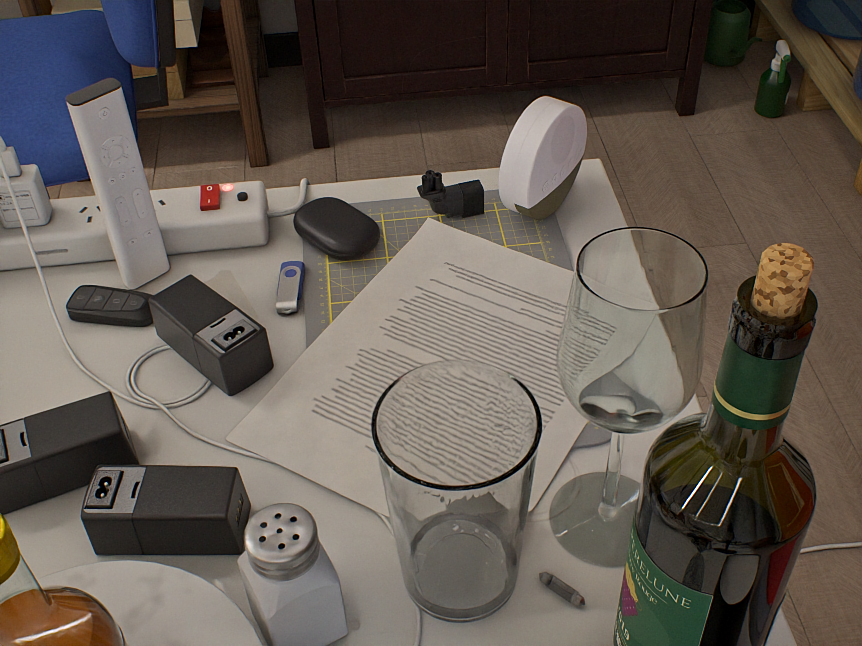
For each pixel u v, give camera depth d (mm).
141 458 723
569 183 903
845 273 1968
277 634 579
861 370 1786
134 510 639
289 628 582
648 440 722
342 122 2397
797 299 372
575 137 873
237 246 883
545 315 811
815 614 1451
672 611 475
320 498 694
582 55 2251
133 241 825
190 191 892
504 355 781
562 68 2258
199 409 755
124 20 1390
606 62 2261
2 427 692
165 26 1396
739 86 2461
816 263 1991
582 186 939
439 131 2358
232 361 742
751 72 2506
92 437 683
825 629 1434
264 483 705
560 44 2227
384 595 639
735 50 2500
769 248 374
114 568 606
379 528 675
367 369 774
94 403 705
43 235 855
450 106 2433
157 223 835
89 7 2064
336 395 756
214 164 2289
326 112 2430
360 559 659
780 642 609
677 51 2263
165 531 644
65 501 698
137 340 809
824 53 2326
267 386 770
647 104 2415
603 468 706
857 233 2053
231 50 2079
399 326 807
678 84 2354
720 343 1842
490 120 2385
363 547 665
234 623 578
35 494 690
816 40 2369
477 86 2265
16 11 2421
